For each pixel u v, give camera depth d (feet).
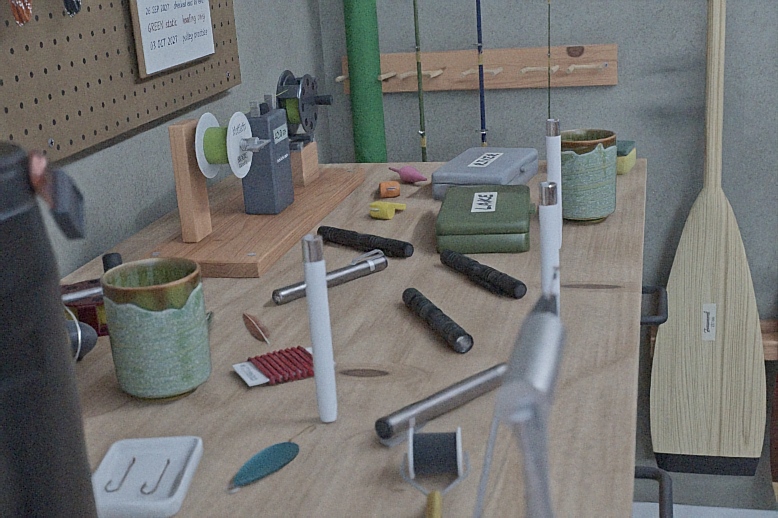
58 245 3.670
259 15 5.506
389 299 3.168
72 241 3.758
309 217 3.931
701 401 6.373
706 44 5.791
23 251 1.376
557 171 3.427
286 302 3.206
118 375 2.560
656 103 6.182
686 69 6.085
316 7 6.425
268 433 2.370
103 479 2.187
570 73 6.183
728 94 6.074
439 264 3.460
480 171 4.200
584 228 3.742
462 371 2.623
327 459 2.234
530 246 3.581
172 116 4.525
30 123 3.364
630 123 6.251
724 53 5.789
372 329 2.940
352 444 2.292
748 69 6.008
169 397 2.566
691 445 6.470
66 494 1.472
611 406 2.382
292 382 2.630
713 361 6.281
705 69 5.837
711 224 6.031
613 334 2.787
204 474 2.209
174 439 2.292
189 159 3.611
